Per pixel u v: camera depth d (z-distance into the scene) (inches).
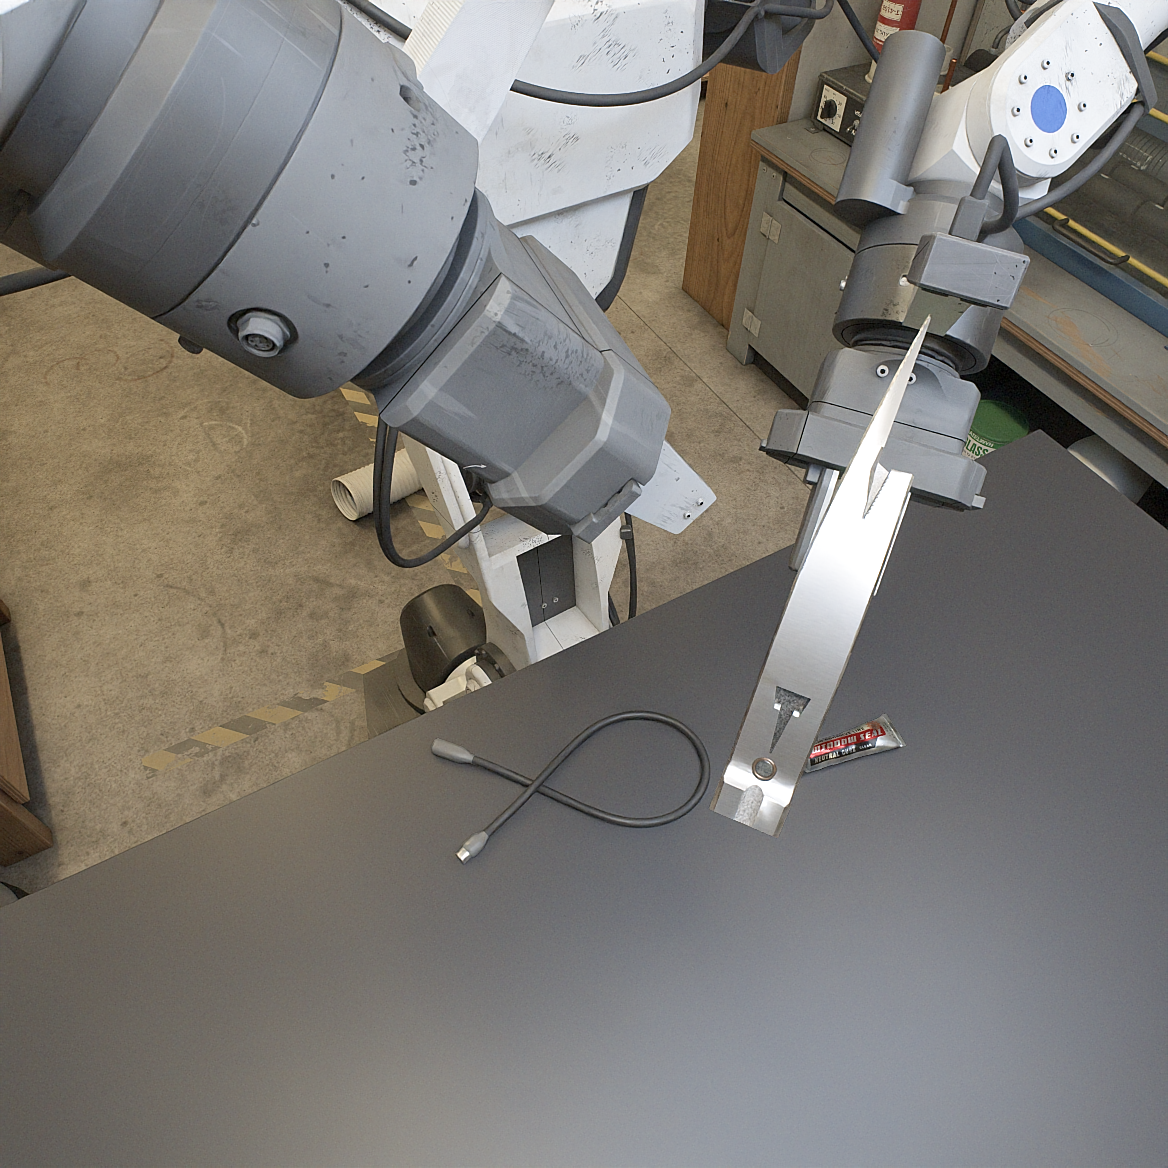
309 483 82.73
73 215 6.74
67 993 25.68
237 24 6.40
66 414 88.18
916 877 28.57
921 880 28.51
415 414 8.86
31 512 79.70
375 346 8.15
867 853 29.06
